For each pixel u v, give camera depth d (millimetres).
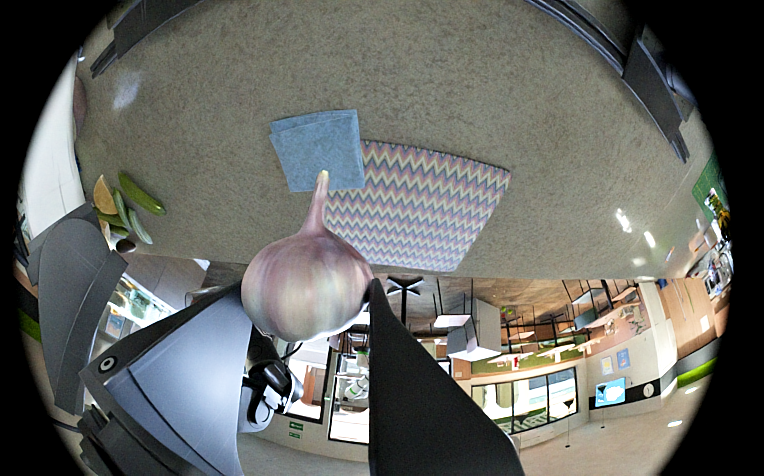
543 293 2650
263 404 209
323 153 264
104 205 284
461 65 160
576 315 3500
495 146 235
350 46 156
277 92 200
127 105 143
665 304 1659
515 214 326
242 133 244
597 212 272
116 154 217
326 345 6476
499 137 223
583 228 314
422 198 324
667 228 207
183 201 357
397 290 2722
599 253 364
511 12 88
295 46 152
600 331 3149
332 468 2422
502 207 319
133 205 360
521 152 232
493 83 168
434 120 223
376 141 257
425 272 505
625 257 353
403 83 190
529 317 3500
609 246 336
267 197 349
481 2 90
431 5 107
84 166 198
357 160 267
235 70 165
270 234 436
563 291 2571
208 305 63
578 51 88
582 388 3044
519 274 478
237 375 72
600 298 2759
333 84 195
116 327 2095
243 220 403
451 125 225
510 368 3729
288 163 282
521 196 293
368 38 148
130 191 279
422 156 264
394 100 209
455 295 2825
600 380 2669
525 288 2551
